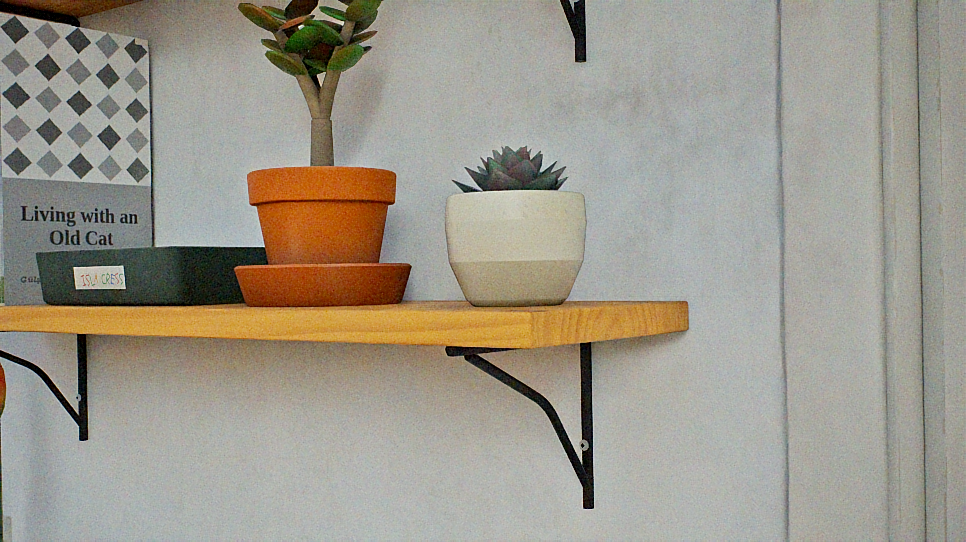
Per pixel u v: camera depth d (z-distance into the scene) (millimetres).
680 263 663
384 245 807
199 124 932
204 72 927
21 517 1107
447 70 769
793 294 606
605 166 694
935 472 618
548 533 723
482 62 751
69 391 1054
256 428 894
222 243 916
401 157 796
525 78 730
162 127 963
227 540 917
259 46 886
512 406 739
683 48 660
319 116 711
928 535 621
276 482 880
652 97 673
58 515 1068
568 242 598
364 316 594
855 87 587
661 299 671
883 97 590
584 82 702
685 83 660
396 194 799
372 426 817
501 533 746
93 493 1032
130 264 762
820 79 596
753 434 636
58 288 818
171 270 738
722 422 648
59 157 888
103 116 920
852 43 587
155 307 720
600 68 695
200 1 929
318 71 706
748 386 638
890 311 589
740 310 640
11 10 976
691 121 657
